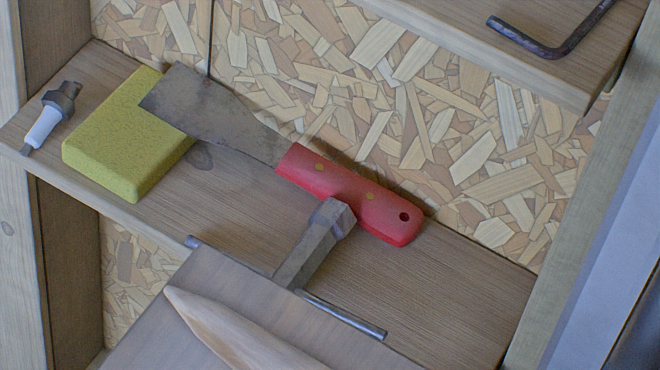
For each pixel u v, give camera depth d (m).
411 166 0.937
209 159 0.971
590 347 0.426
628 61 0.671
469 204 0.931
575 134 0.834
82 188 0.945
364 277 0.926
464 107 0.869
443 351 0.898
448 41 0.661
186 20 0.959
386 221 0.933
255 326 0.466
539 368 0.452
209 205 0.947
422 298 0.920
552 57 0.645
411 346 0.897
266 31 0.921
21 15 0.924
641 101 0.683
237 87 0.980
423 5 0.661
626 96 0.686
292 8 0.892
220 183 0.960
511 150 0.873
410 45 0.857
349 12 0.866
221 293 0.492
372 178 0.968
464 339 0.905
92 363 1.375
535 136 0.853
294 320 0.489
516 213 0.912
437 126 0.895
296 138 0.984
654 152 0.353
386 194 0.945
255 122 0.968
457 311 0.917
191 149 0.975
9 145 0.960
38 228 1.109
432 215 0.961
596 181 0.738
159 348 0.476
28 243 1.117
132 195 0.931
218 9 0.932
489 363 0.896
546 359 0.445
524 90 0.831
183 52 0.985
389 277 0.928
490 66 0.657
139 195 0.935
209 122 0.961
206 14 0.943
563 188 0.872
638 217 0.373
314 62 0.917
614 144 0.713
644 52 0.661
